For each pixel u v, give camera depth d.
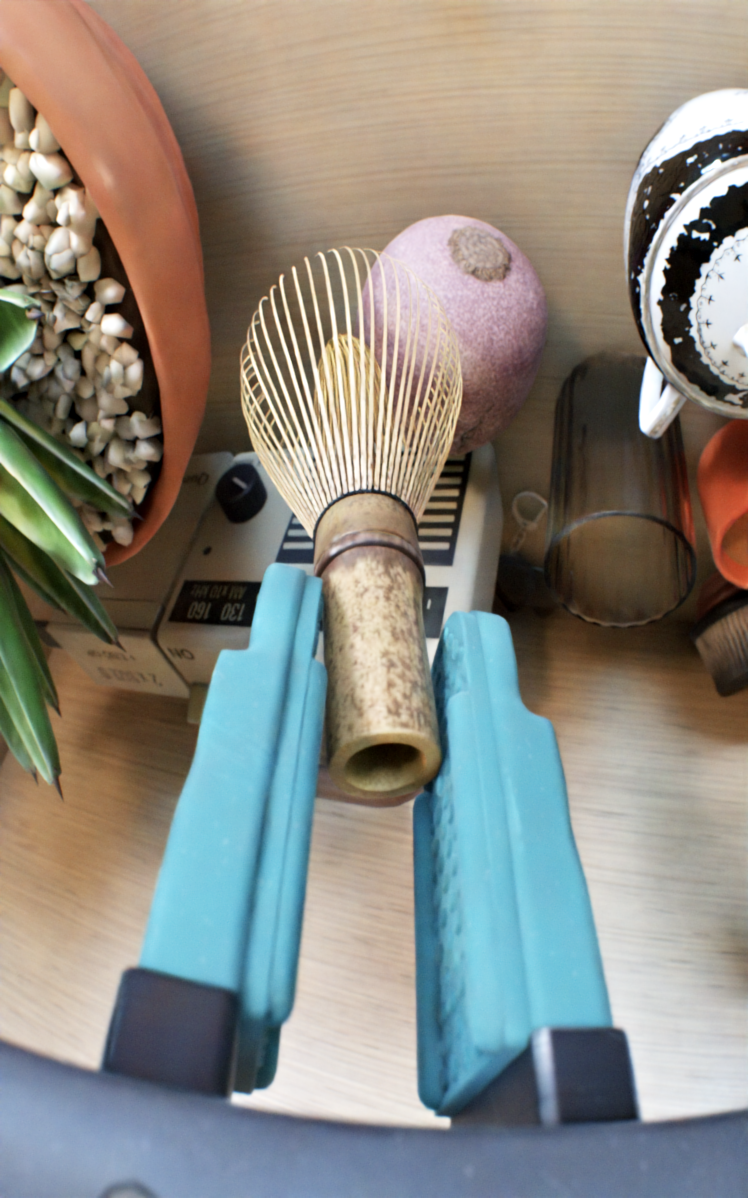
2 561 0.225
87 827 0.409
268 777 0.075
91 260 0.159
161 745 0.433
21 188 0.143
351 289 0.288
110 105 0.137
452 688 0.108
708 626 0.327
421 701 0.101
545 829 0.079
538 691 0.398
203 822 0.068
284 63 0.211
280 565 0.108
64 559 0.161
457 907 0.083
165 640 0.323
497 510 0.344
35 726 0.160
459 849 0.078
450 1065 0.071
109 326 0.169
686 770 0.349
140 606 0.339
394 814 0.375
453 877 0.087
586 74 0.188
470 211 0.243
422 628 0.114
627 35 0.173
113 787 0.422
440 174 0.234
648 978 0.295
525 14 0.178
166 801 0.409
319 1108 0.294
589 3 0.168
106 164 0.136
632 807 0.346
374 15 0.190
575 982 0.064
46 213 0.150
